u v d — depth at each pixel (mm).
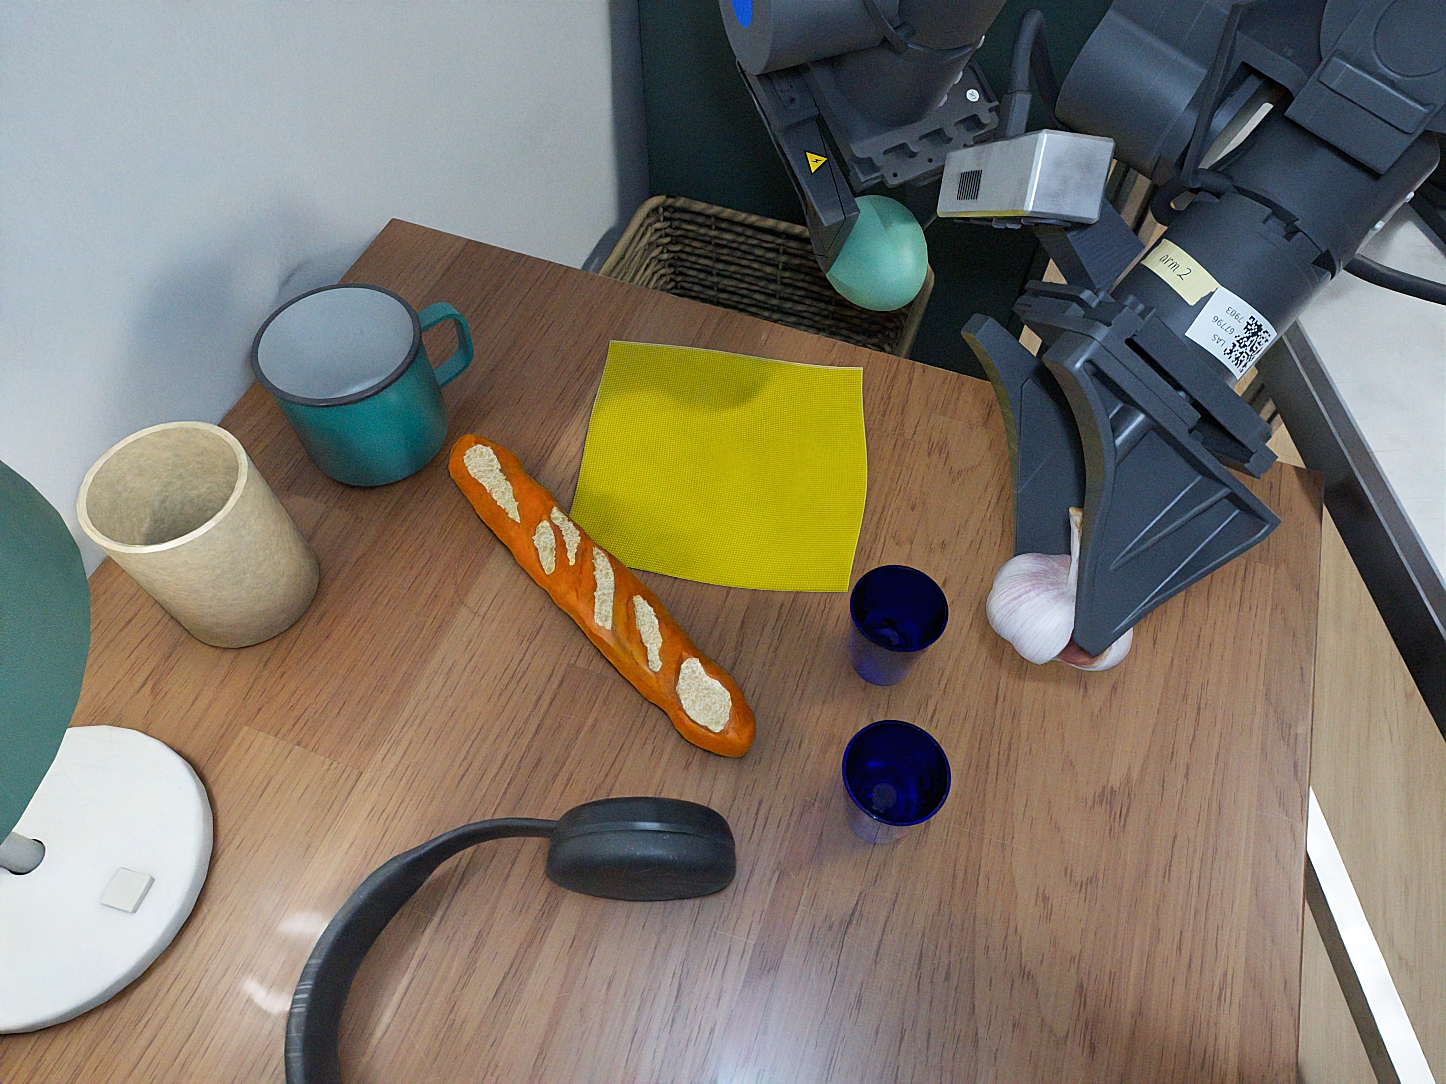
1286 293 331
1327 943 1032
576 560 509
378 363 594
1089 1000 423
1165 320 336
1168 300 336
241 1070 406
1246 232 328
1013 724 491
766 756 481
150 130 504
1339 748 1264
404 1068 407
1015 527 412
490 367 618
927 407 603
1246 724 492
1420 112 273
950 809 468
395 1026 416
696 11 962
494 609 525
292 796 469
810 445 585
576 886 411
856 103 447
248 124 565
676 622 501
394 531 551
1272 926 440
